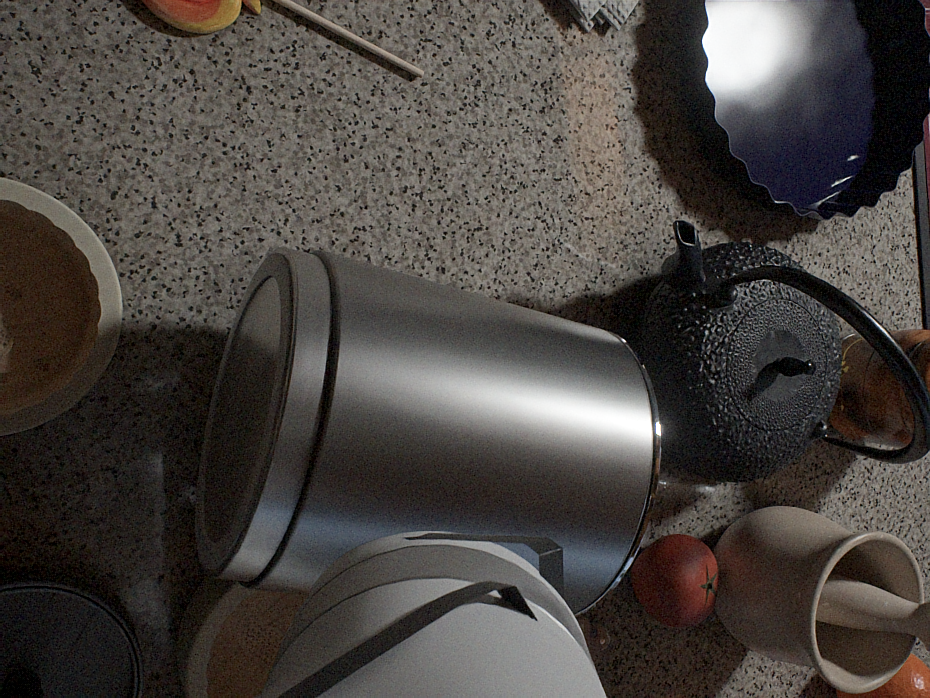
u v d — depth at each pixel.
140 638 0.486
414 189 0.546
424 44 0.544
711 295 0.565
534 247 0.586
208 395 0.496
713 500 0.665
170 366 0.486
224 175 0.495
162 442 0.486
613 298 0.616
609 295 0.614
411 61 0.541
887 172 0.696
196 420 0.494
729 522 0.673
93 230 0.466
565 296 0.598
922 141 0.696
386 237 0.539
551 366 0.419
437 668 0.140
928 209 0.751
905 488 0.760
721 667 0.676
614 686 0.631
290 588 0.397
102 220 0.468
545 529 0.405
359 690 0.138
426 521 0.380
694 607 0.588
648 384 0.449
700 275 0.569
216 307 0.496
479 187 0.566
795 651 0.582
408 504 0.374
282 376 0.354
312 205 0.518
